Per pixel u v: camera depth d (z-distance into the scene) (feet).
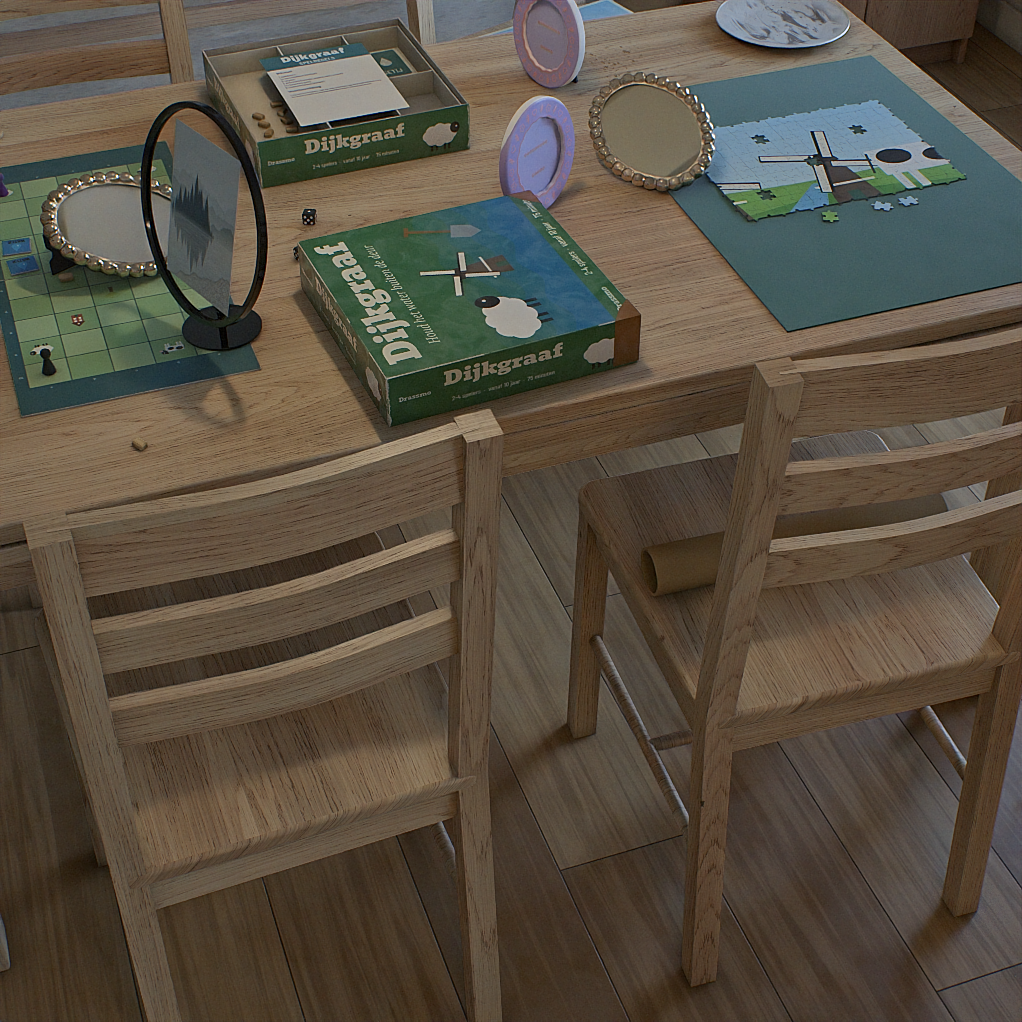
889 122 7.457
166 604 6.510
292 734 5.994
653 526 6.860
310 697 5.183
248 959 7.022
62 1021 6.798
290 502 4.551
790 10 8.364
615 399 5.956
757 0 8.406
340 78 7.408
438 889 7.295
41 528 4.388
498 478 4.828
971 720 8.048
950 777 7.776
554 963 7.006
